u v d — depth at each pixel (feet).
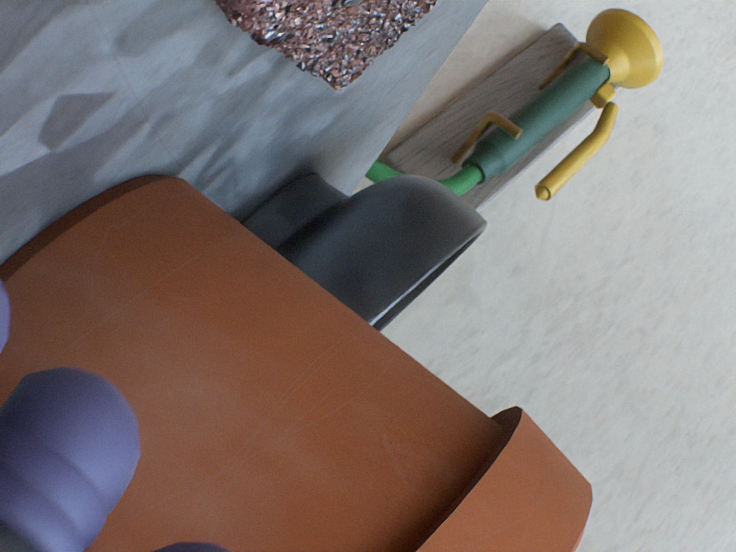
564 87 2.702
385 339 0.767
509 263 2.719
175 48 0.605
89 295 0.660
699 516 2.621
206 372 0.649
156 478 0.621
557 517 0.665
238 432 0.634
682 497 2.626
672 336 2.807
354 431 0.656
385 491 0.636
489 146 2.555
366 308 1.030
